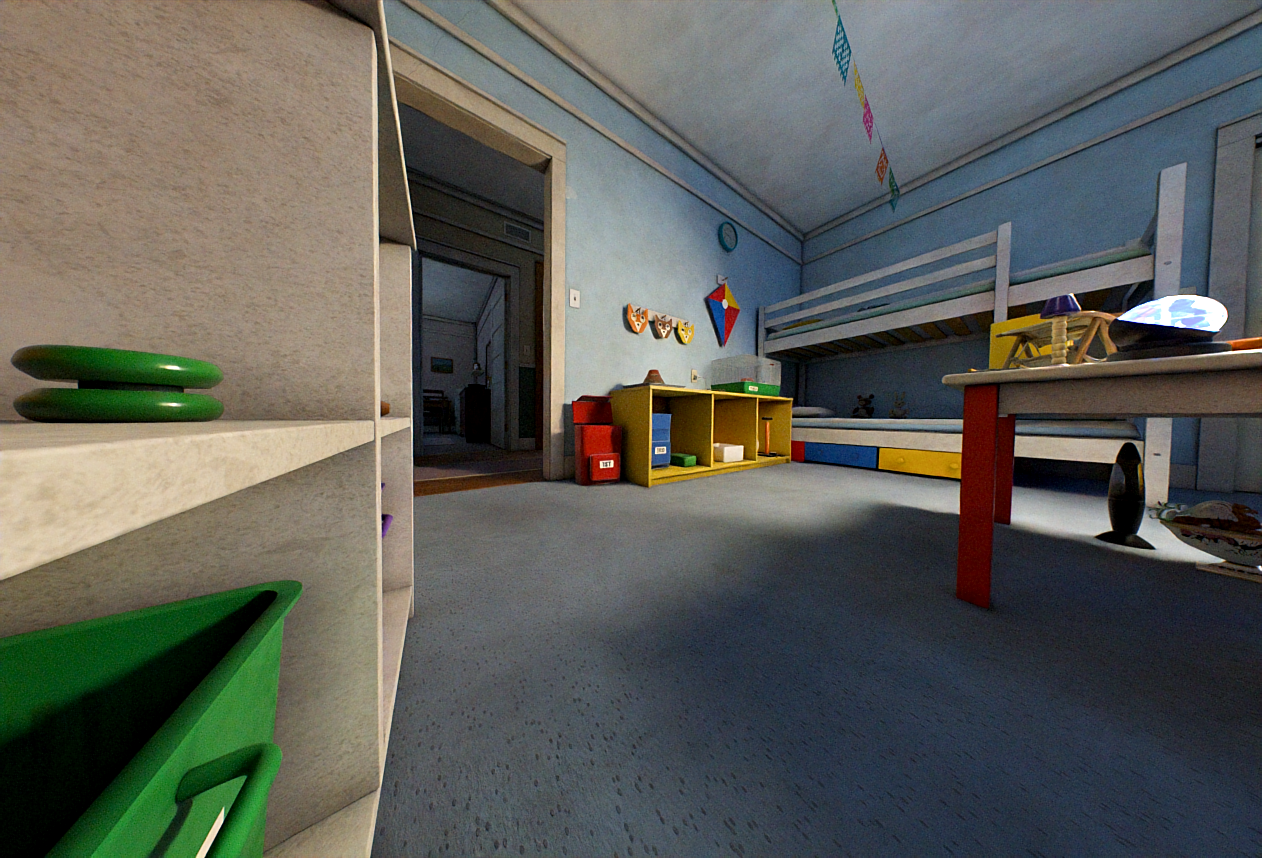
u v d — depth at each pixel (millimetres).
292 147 212
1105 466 1884
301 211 215
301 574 220
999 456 1090
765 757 330
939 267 2515
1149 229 1464
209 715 117
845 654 476
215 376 158
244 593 191
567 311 1776
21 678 148
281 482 213
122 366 129
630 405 1730
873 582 686
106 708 161
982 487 596
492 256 3006
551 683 419
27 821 148
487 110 1480
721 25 1604
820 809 287
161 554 184
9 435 59
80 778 156
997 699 402
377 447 244
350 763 239
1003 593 648
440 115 1453
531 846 260
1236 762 330
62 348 121
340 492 231
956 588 629
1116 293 1599
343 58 226
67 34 162
